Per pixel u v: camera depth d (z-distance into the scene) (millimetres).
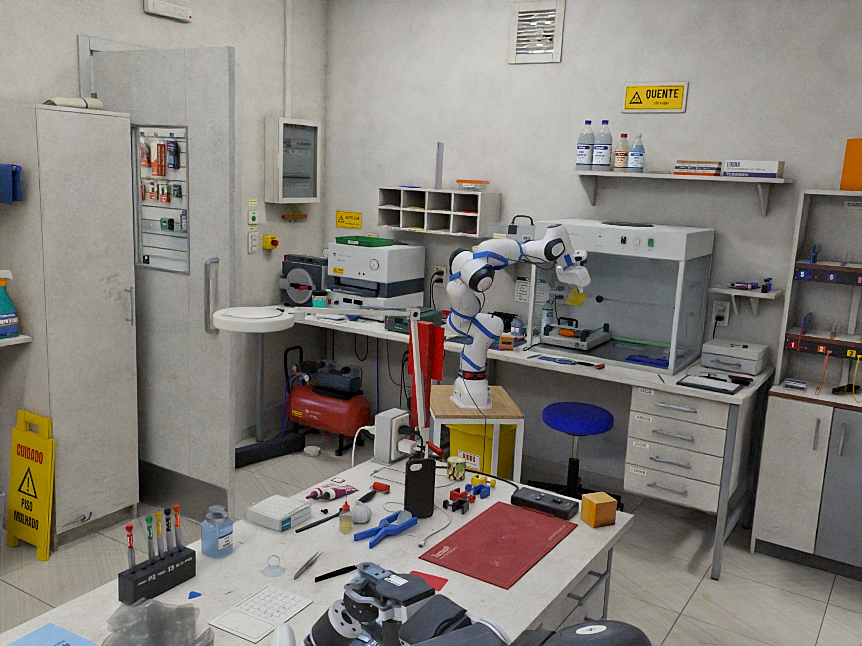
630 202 4012
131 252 3435
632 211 4013
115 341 3429
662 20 3818
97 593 1568
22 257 3194
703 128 3782
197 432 3556
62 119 3095
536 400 4442
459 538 1852
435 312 4221
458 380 3470
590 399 4268
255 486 4091
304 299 4611
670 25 3802
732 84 3690
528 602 1601
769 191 3658
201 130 3293
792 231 3636
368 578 1066
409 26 4562
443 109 4514
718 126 3745
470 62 4386
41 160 3047
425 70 4544
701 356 3665
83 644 1406
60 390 3245
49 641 1412
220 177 3271
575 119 4109
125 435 3542
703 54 3740
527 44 4249
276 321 1874
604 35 3974
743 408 3511
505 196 4378
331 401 4581
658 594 3230
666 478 3420
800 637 2989
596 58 4010
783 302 3695
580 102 4083
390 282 4341
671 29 3802
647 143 3929
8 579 3131
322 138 4972
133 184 3561
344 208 4985
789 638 2978
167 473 3703
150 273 3583
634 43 3901
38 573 3181
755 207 3705
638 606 3132
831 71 3476
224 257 3321
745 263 3760
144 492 3813
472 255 3195
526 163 4286
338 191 4992
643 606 3134
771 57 3591
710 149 3777
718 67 3713
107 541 3456
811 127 3543
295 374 4724
